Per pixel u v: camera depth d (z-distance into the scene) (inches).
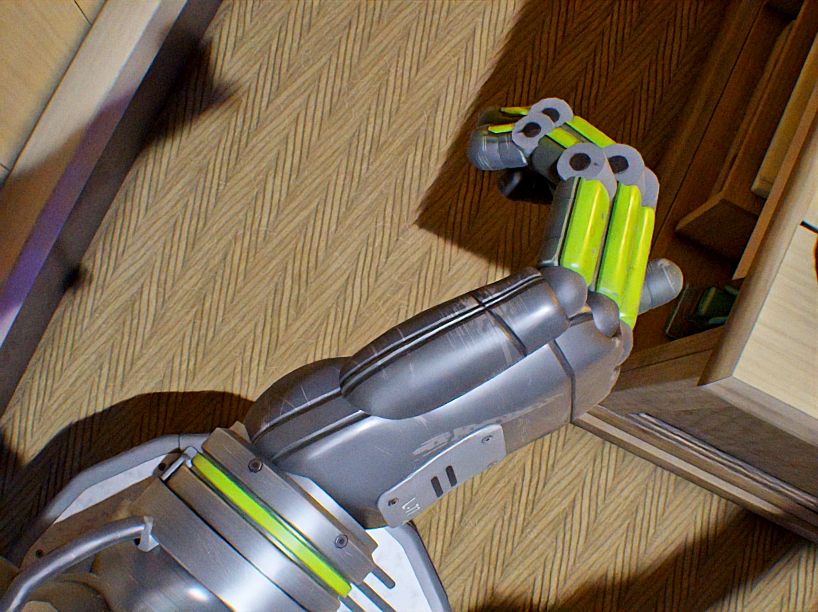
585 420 52.44
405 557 44.91
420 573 44.90
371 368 11.17
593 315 11.68
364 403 11.17
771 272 24.63
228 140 56.42
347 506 11.48
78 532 44.47
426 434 11.43
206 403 54.99
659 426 49.95
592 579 54.83
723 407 38.72
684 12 58.15
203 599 10.80
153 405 54.87
